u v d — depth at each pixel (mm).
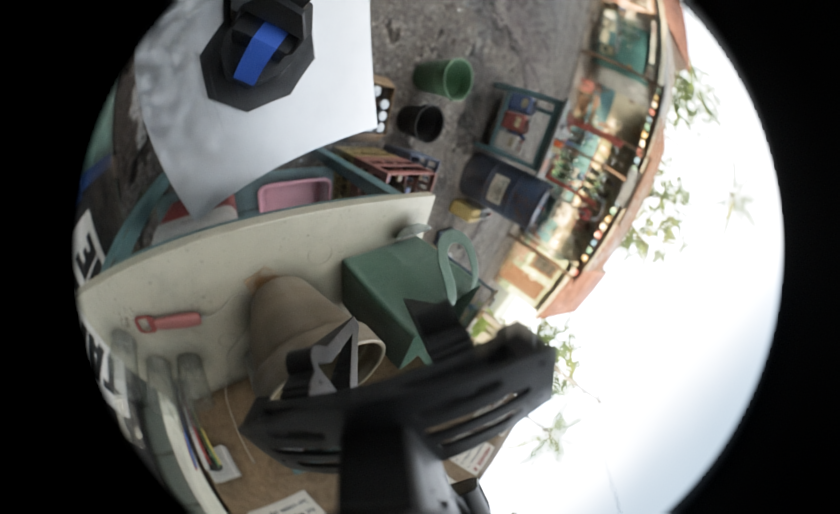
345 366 120
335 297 486
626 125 3718
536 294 7738
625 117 3628
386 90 910
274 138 277
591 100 3825
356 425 50
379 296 383
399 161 941
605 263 6850
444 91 932
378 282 417
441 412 56
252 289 284
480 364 72
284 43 114
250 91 182
